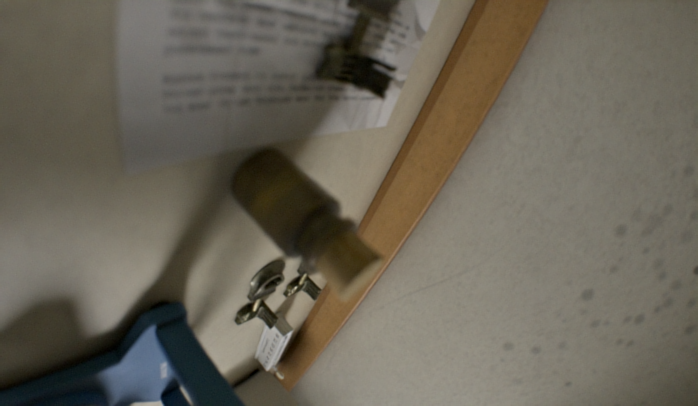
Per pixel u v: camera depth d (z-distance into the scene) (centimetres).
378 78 12.6
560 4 14.3
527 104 18.3
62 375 9.5
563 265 18.9
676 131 11.2
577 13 13.7
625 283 15.5
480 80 18.9
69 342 9.9
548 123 17.6
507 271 22.3
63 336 9.4
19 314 7.1
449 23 17.0
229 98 9.7
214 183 11.9
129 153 8.0
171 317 13.2
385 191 27.0
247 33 8.4
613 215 15.7
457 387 28.0
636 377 14.9
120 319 12.1
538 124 18.1
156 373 15.4
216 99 9.3
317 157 16.6
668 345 12.9
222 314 20.3
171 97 8.0
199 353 12.7
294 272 25.5
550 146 17.9
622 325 15.9
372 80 12.7
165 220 11.0
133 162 8.3
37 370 8.8
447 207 24.8
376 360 35.5
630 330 15.4
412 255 28.4
